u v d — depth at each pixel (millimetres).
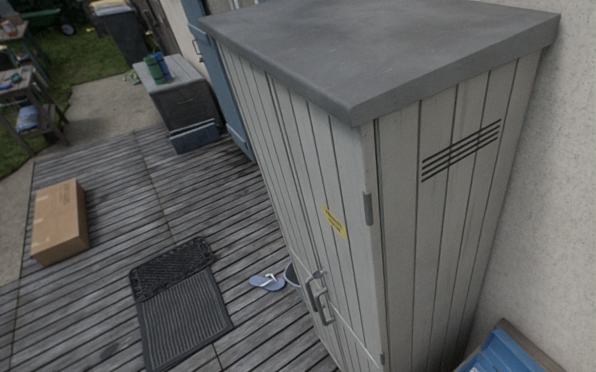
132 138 3933
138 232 2689
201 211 2845
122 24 5576
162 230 2692
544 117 712
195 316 2069
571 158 702
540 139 742
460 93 539
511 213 908
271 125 803
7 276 2421
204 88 3681
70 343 1985
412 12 691
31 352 1955
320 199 738
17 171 3525
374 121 459
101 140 3954
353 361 1301
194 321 2043
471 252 915
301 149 697
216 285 2234
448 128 565
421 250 722
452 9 679
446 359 1310
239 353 1881
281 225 1303
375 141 480
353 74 471
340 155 544
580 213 740
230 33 702
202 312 2088
